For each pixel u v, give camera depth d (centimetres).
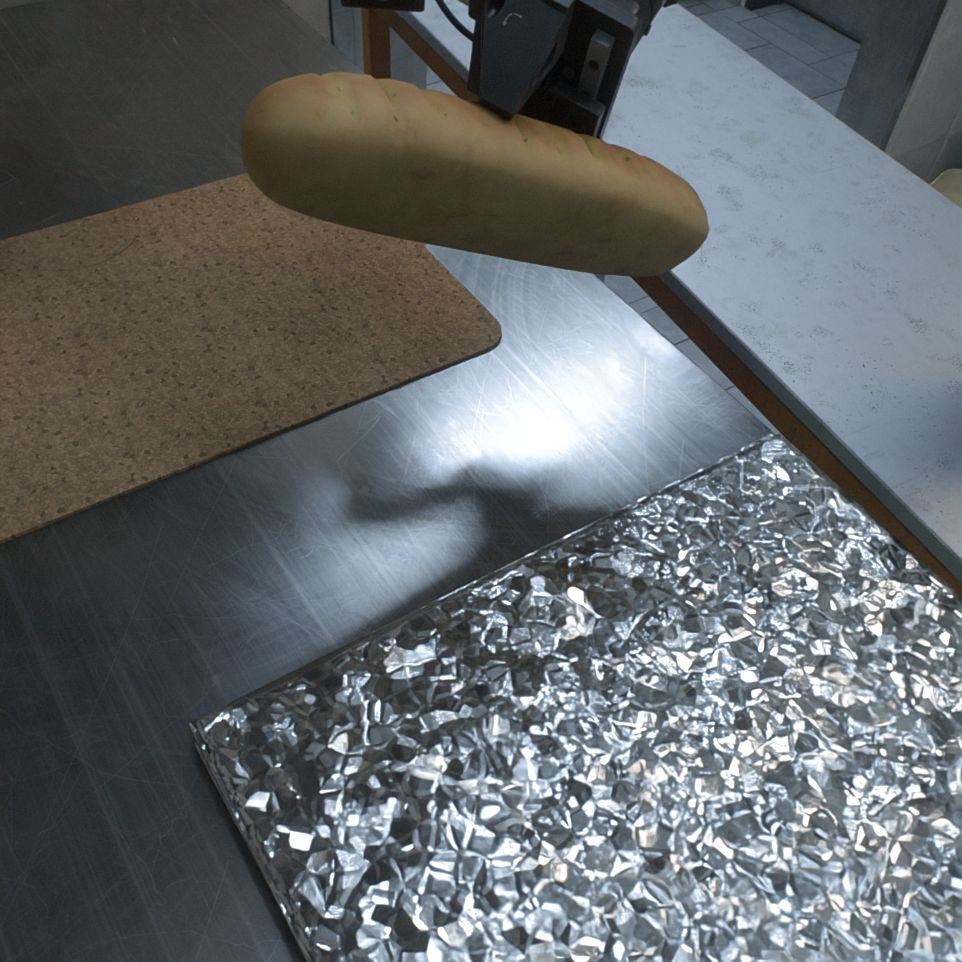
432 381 59.1
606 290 66.1
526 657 45.4
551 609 47.3
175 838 40.3
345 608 48.1
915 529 65.0
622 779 41.8
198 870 39.5
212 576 48.8
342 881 38.3
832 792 42.1
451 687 44.1
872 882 39.6
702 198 87.7
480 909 37.9
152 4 89.3
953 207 89.5
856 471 68.2
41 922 37.8
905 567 50.5
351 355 59.8
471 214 42.4
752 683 45.3
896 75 183.6
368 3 50.9
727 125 96.6
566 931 37.6
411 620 46.3
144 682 44.8
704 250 82.4
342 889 38.1
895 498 65.7
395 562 50.1
